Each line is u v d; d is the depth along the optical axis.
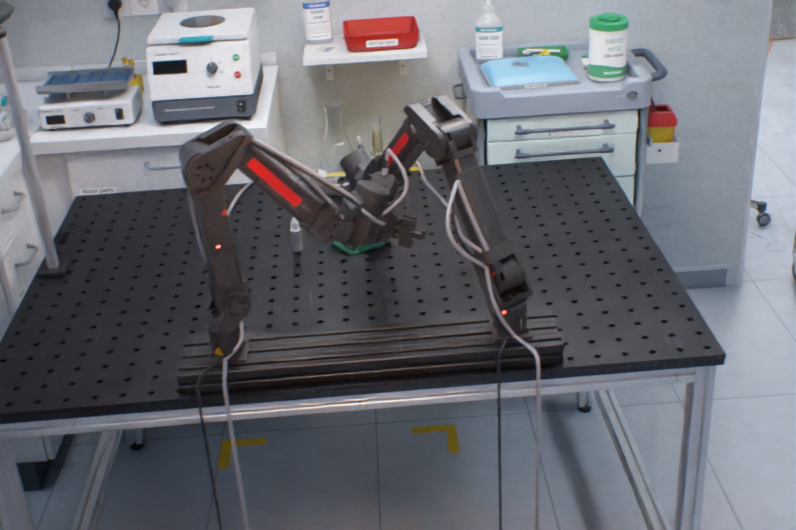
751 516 2.632
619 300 2.078
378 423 3.061
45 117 2.760
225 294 1.822
